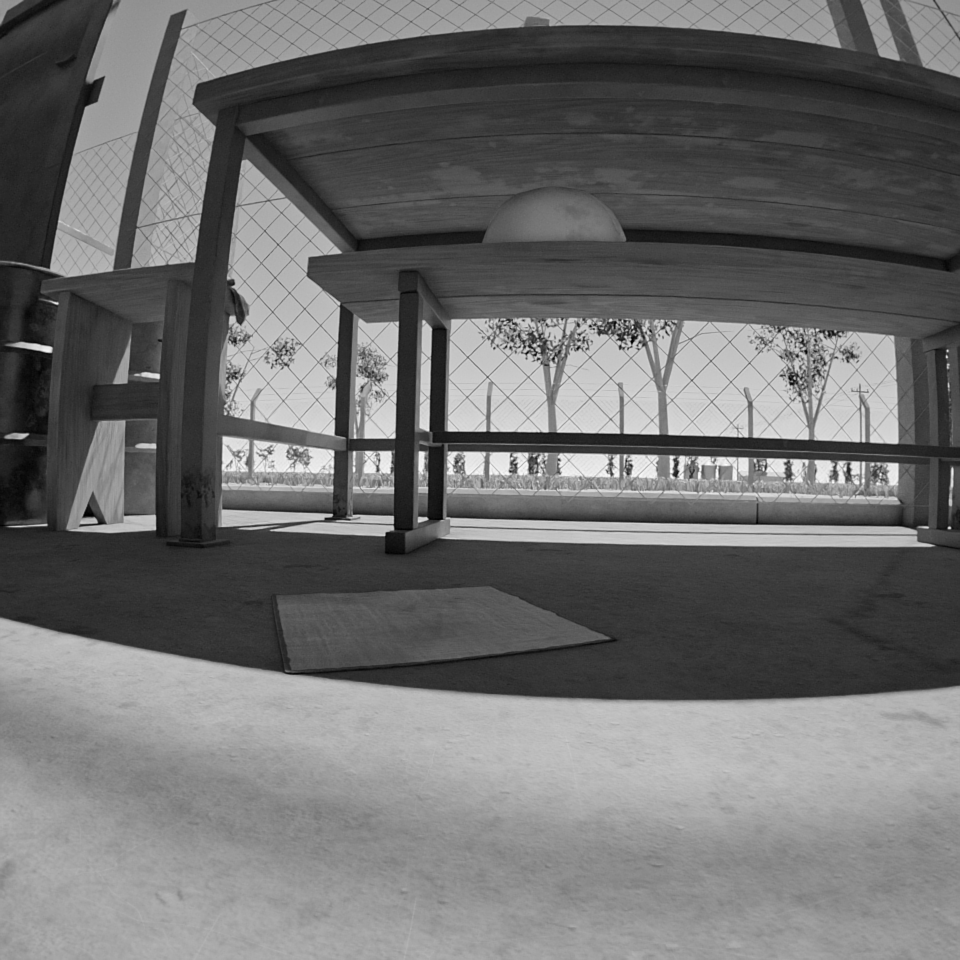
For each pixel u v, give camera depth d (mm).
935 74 549
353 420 1377
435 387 1010
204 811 148
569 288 850
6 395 873
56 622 327
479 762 195
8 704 194
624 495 1460
